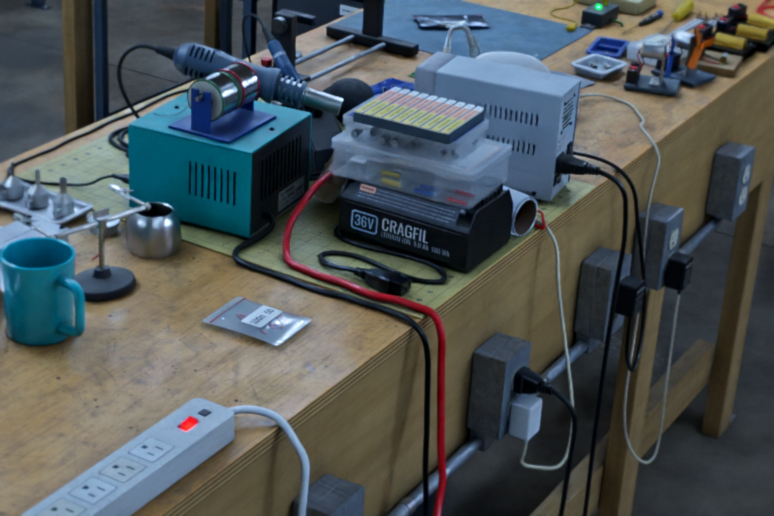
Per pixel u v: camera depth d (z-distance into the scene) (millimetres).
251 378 1722
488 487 3110
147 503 1505
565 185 2239
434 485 1980
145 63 5174
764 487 3166
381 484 1893
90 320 1817
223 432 1588
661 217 2427
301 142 2088
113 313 1835
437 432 1878
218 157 1987
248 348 1780
